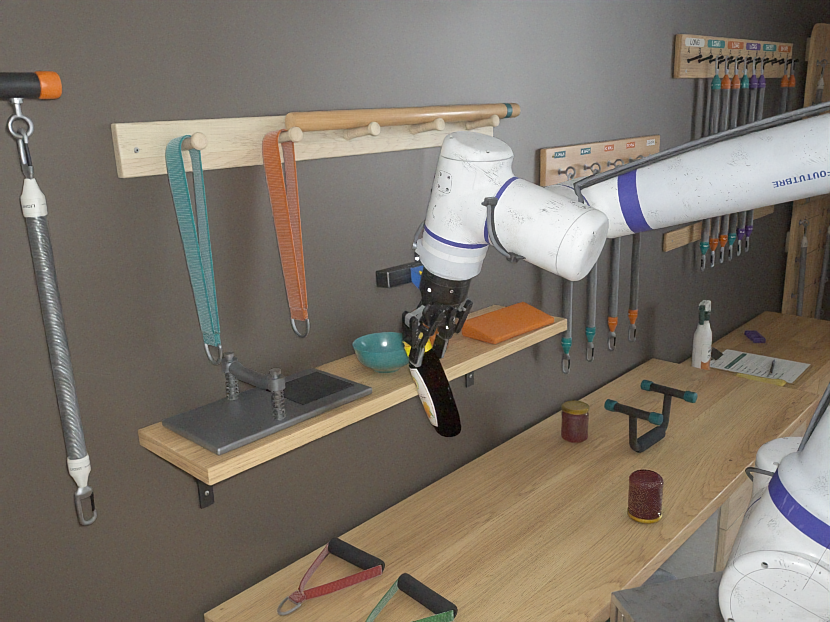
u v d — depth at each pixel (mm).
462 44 1537
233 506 1303
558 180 1846
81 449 980
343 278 1403
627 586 1315
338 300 1403
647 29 2081
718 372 2501
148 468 1170
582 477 1684
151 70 1067
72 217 1021
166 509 1206
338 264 1388
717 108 2372
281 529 1394
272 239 1270
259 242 1252
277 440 1093
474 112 1521
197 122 1113
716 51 2382
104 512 1128
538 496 1610
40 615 1081
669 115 2265
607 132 2016
